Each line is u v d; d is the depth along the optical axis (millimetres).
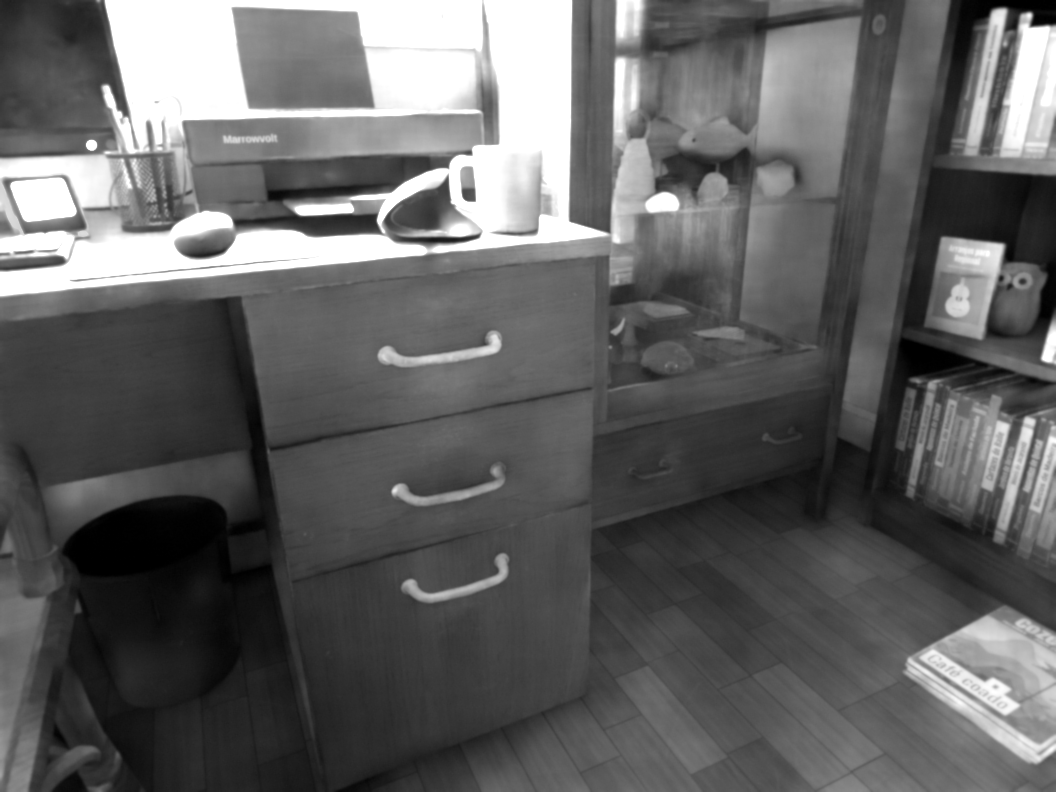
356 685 930
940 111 1293
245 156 963
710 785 1006
